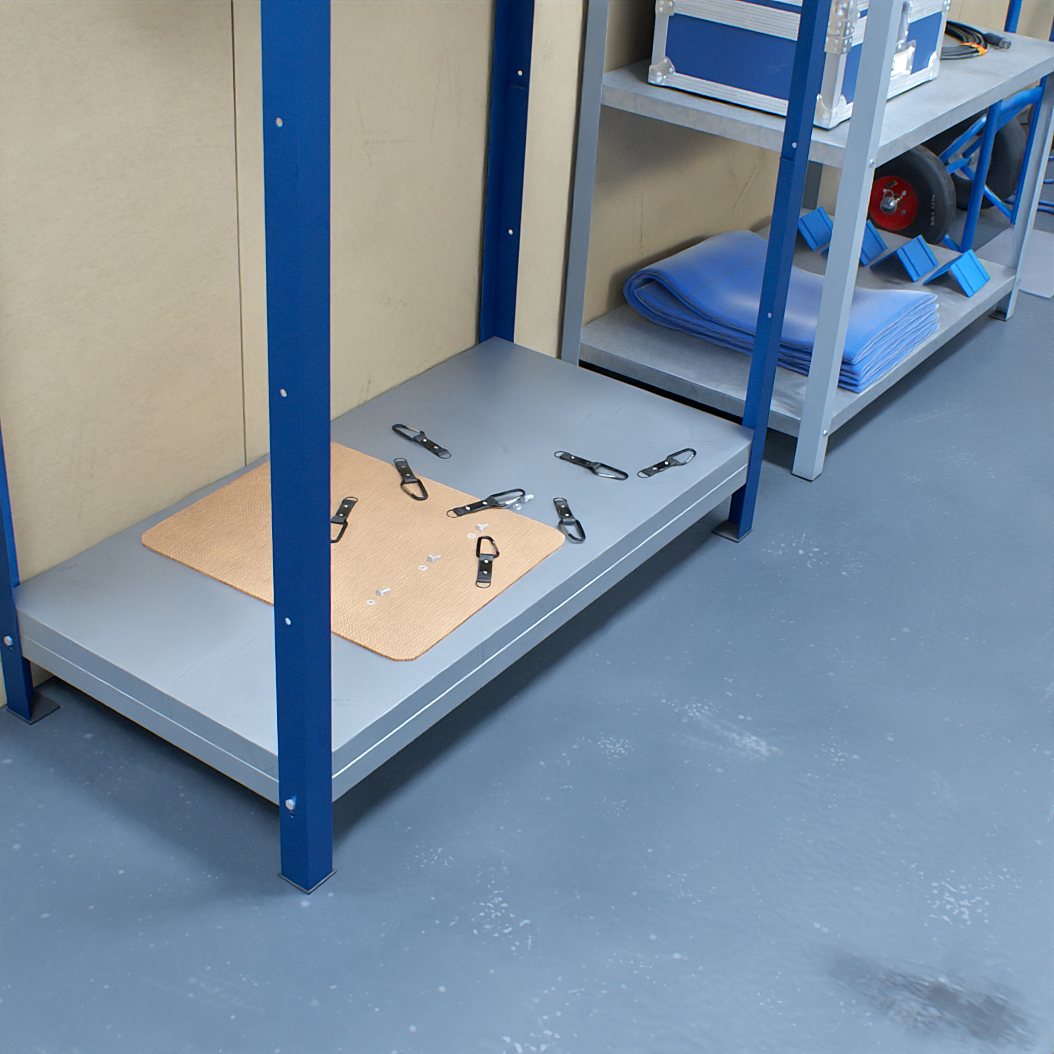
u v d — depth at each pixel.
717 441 2.353
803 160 2.156
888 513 2.545
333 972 1.667
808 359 2.705
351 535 2.067
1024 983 1.709
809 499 2.568
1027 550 2.474
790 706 2.102
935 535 2.496
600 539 2.103
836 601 2.321
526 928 1.738
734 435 2.372
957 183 3.750
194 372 2.079
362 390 2.395
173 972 1.653
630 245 2.911
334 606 1.929
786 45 2.396
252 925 1.716
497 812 1.894
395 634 1.888
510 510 2.151
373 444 2.283
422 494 2.165
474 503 2.142
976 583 2.385
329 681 1.648
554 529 2.109
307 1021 1.610
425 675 1.830
